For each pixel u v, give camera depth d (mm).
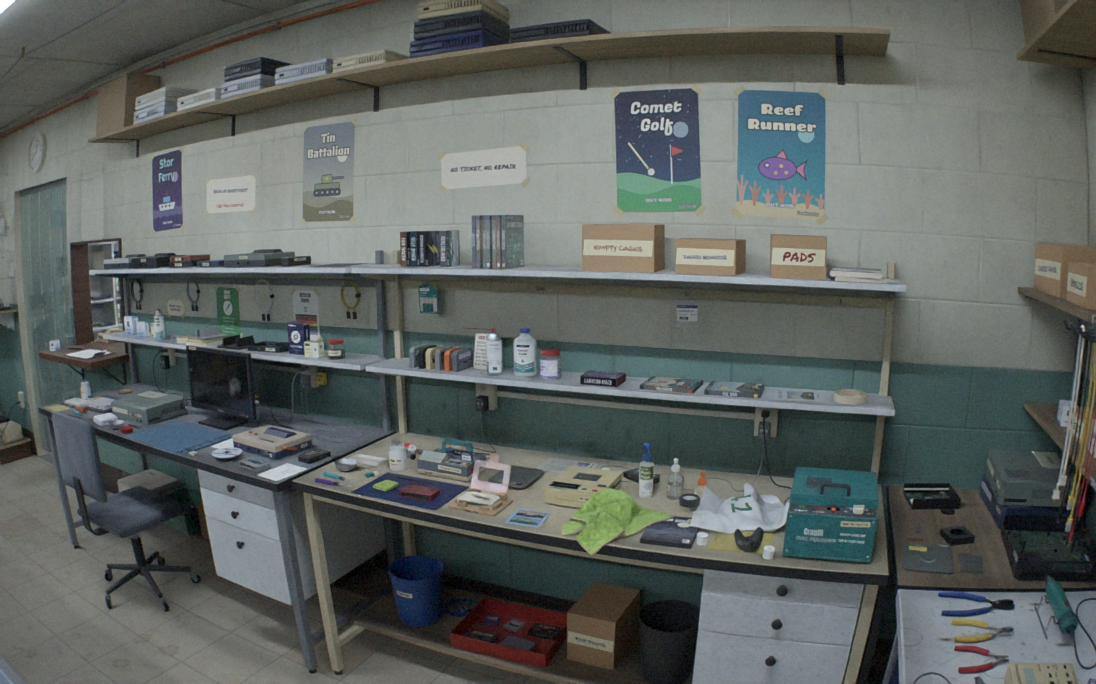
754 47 1964
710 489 2131
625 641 2260
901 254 1968
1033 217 1774
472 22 2139
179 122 2911
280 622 2641
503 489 2162
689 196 2203
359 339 2785
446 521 1950
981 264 1868
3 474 3854
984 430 1925
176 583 2845
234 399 2723
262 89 2489
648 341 2327
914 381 2002
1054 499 1212
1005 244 1826
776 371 2175
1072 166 1689
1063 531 1522
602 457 2450
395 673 2361
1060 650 1029
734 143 2124
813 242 1876
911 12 1825
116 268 3090
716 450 2287
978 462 1942
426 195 2571
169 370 3342
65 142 3595
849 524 1559
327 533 2461
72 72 3060
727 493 2091
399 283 2638
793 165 2060
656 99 2194
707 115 2141
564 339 2442
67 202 3635
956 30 1776
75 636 2228
